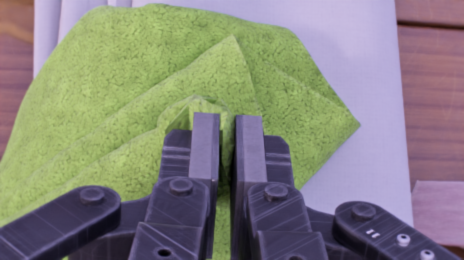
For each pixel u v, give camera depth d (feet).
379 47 0.939
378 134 0.915
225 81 0.829
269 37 0.896
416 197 0.998
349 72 0.927
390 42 0.949
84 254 0.546
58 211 0.533
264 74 0.881
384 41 0.944
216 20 0.875
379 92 0.926
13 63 1.031
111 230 0.547
